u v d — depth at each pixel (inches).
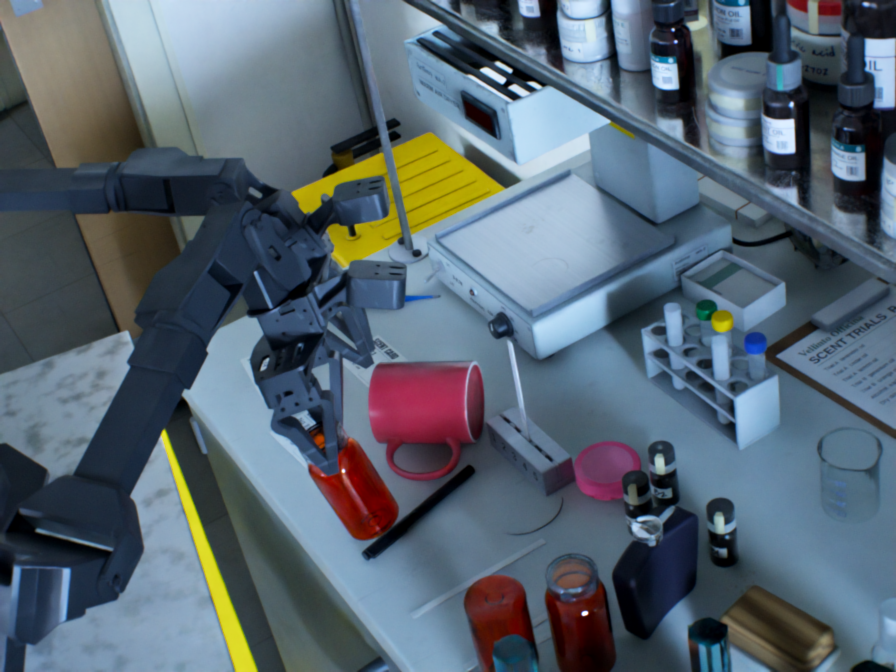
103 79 104.91
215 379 63.55
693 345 55.81
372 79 63.32
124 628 56.94
